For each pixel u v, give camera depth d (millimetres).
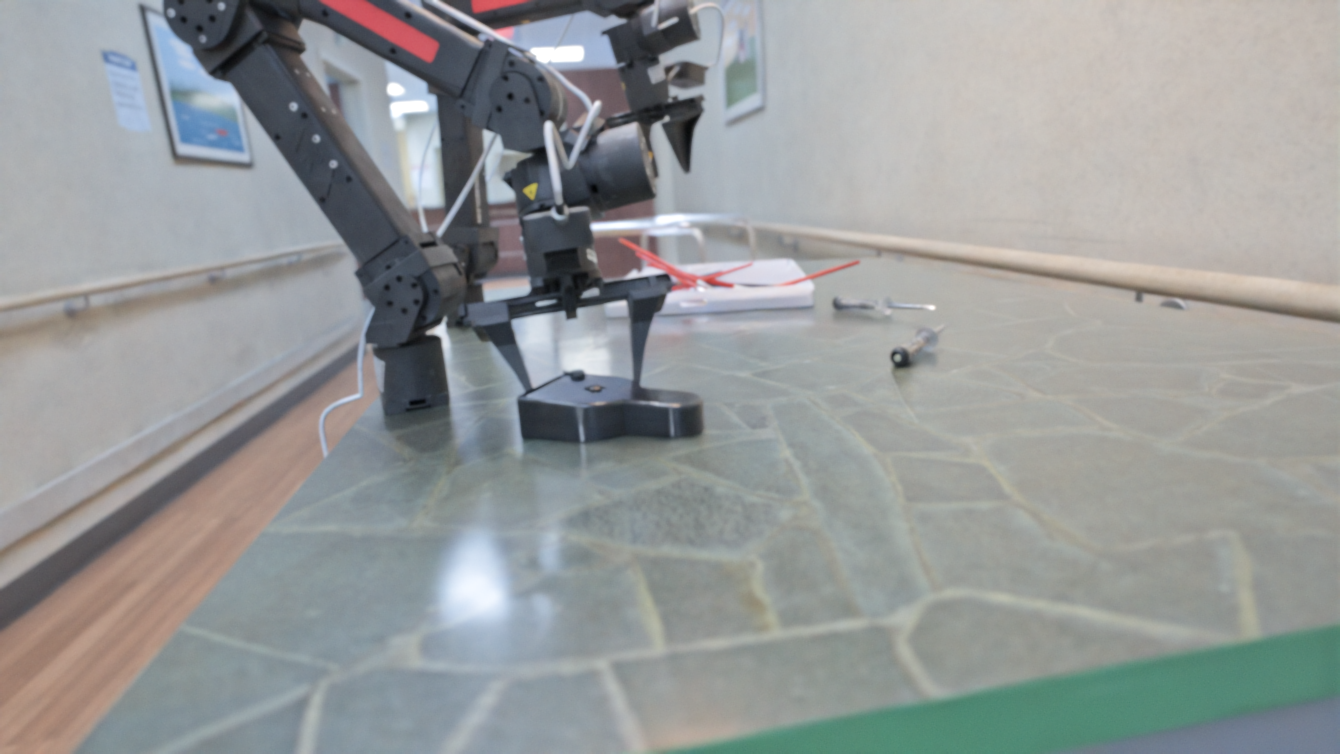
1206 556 316
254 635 306
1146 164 1062
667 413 516
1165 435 459
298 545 389
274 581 352
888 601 300
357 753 235
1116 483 395
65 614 1971
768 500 406
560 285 571
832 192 2326
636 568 342
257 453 3256
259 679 276
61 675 1696
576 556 357
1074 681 250
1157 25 1017
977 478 415
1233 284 859
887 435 496
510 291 1481
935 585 309
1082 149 1190
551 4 928
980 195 1499
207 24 556
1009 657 260
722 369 710
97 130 2536
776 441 499
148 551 2328
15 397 2049
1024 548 334
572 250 569
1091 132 1165
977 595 300
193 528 2484
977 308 938
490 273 10239
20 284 2110
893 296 1079
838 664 263
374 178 616
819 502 399
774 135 2883
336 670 279
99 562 2273
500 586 333
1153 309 855
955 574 317
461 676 270
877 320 903
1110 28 1103
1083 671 251
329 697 263
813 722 237
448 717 249
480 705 254
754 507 398
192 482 2910
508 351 569
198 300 3114
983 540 344
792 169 2703
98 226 2490
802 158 2579
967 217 1557
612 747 230
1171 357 641
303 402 4119
